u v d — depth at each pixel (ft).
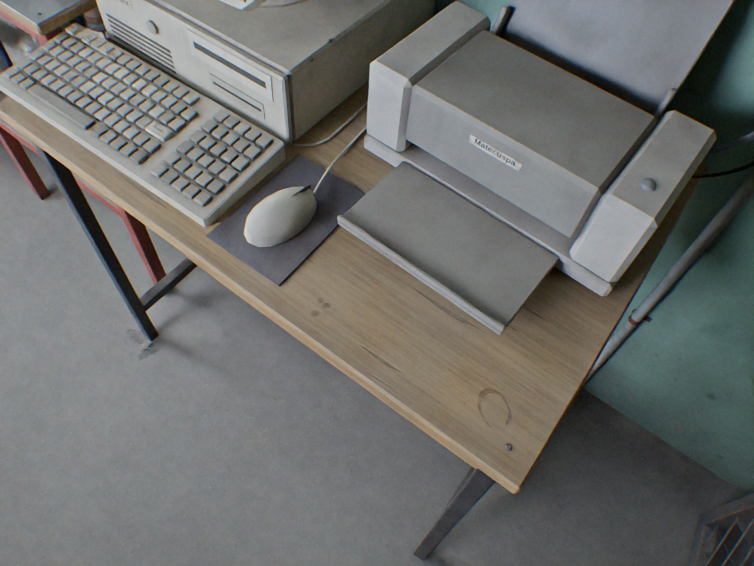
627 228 2.036
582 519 4.228
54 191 5.594
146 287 5.078
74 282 5.065
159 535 4.019
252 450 4.373
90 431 4.379
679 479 4.420
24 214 5.429
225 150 2.577
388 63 2.331
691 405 4.102
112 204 4.177
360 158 2.716
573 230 2.208
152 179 2.512
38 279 5.062
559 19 2.471
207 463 4.303
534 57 2.405
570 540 4.146
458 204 2.470
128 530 4.025
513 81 2.314
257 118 2.690
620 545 4.143
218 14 2.583
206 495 4.181
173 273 4.612
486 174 2.314
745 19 2.325
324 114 2.795
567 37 2.476
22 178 5.660
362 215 2.410
